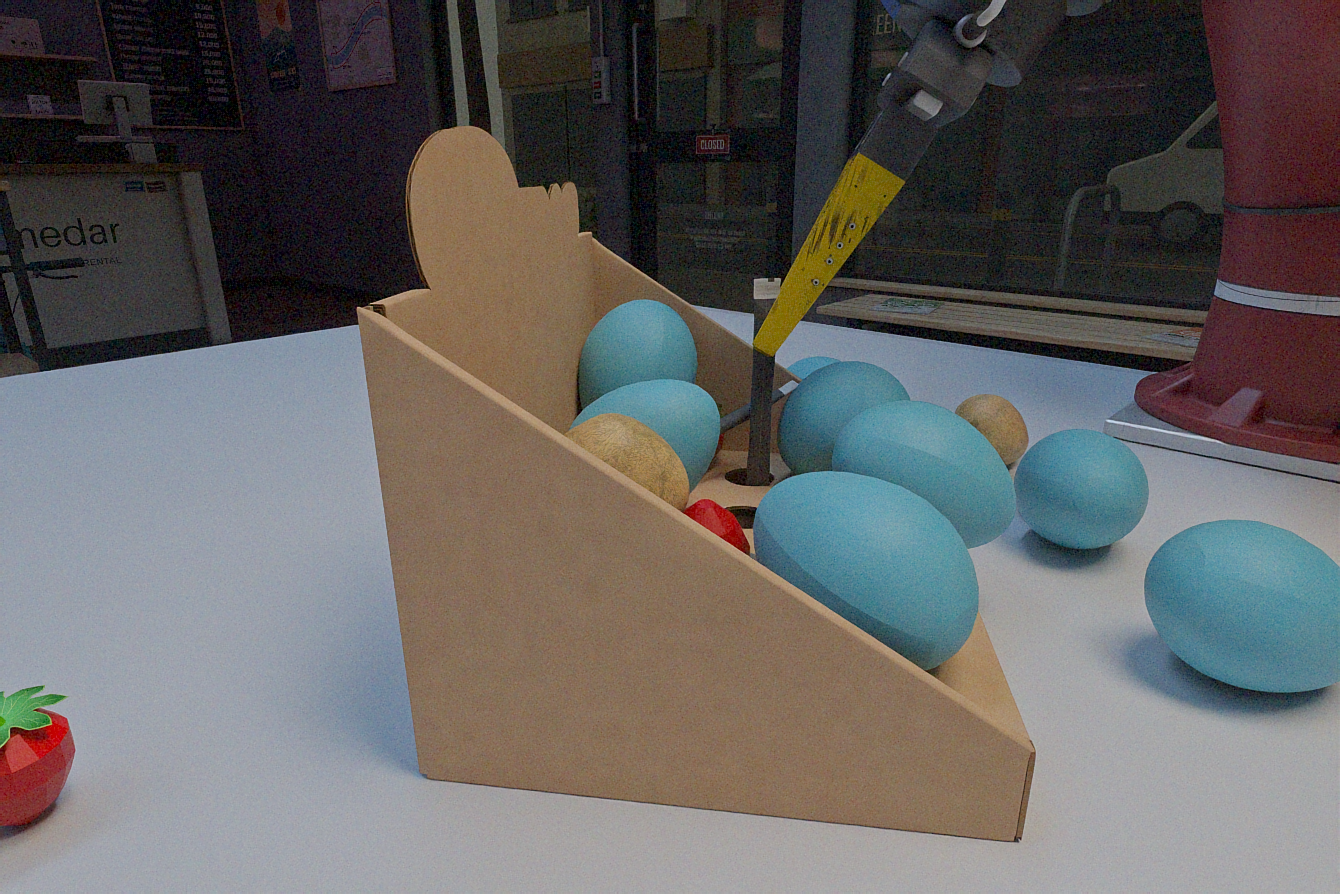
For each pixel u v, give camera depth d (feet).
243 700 0.973
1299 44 1.524
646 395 1.096
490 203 0.926
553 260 1.177
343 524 1.450
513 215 1.003
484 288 0.919
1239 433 1.677
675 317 1.301
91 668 1.038
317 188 19.485
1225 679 0.934
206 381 2.429
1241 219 1.744
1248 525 0.933
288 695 0.982
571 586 0.740
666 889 0.715
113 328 13.725
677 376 1.276
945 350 2.742
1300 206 1.623
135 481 1.658
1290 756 0.867
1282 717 0.927
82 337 13.425
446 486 0.726
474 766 0.829
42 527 1.449
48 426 2.017
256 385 2.380
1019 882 0.718
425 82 15.636
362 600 1.195
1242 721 0.921
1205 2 1.664
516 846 0.761
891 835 0.770
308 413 2.105
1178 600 0.924
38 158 12.908
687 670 0.751
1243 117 1.681
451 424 0.705
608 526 0.714
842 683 0.731
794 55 10.646
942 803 0.757
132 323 13.918
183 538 1.401
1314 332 1.640
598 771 0.806
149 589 1.232
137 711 0.955
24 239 12.590
